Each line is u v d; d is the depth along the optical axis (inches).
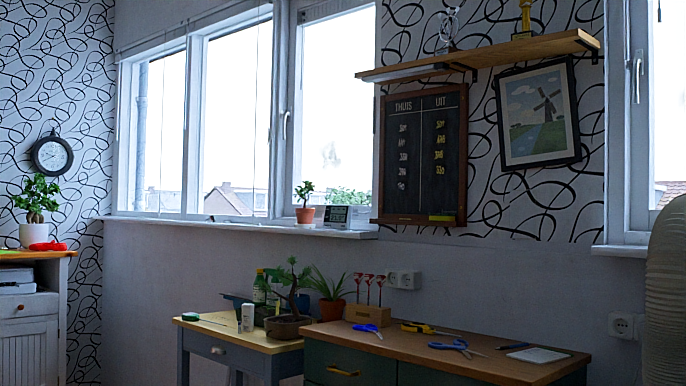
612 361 57.44
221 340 77.17
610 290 57.88
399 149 78.54
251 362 72.34
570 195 62.00
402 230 78.31
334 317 80.89
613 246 55.82
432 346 60.38
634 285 56.23
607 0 60.70
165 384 121.19
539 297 63.32
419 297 74.98
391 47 80.65
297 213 88.85
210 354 78.98
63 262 121.67
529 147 64.84
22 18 131.36
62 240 138.40
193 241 114.59
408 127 77.55
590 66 60.78
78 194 141.25
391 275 77.14
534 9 65.51
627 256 54.09
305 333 69.05
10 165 129.83
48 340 119.28
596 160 60.09
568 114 61.81
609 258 58.07
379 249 80.09
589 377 59.03
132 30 139.62
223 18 111.13
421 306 74.71
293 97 100.15
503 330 66.30
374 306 72.65
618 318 55.63
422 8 76.97
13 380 114.41
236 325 81.04
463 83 71.18
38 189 126.35
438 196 73.77
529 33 61.17
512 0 67.52
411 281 73.86
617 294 57.37
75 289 140.61
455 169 72.07
